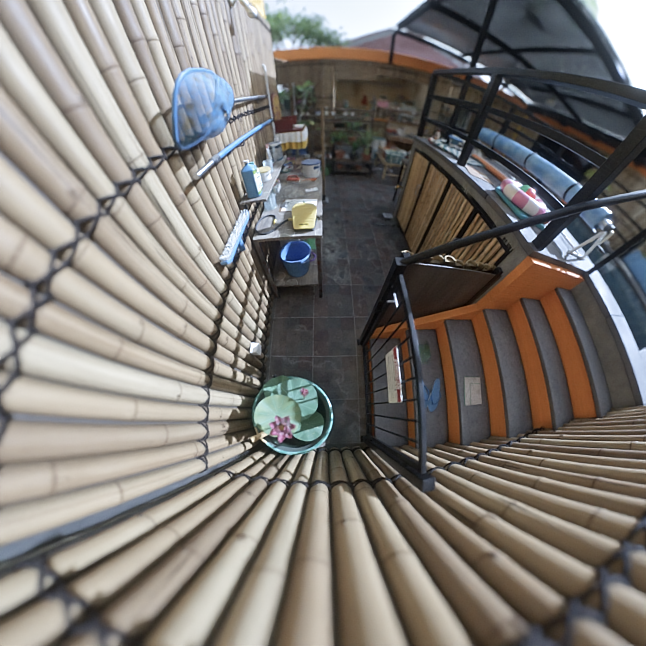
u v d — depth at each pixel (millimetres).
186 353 619
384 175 3205
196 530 259
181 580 107
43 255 119
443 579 124
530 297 901
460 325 1247
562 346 712
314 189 1527
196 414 633
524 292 856
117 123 159
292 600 117
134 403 349
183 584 103
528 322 862
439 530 267
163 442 420
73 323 196
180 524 243
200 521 291
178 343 578
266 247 1695
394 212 2608
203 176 598
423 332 1436
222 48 296
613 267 863
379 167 3609
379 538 281
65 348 181
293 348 1803
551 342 766
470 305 1167
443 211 1382
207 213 687
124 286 333
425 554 197
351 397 1615
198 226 638
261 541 280
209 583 117
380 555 228
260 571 169
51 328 150
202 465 588
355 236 2413
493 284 946
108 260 276
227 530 285
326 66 1875
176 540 195
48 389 133
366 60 1693
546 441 476
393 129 3190
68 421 166
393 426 1328
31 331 112
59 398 150
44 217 103
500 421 849
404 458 644
